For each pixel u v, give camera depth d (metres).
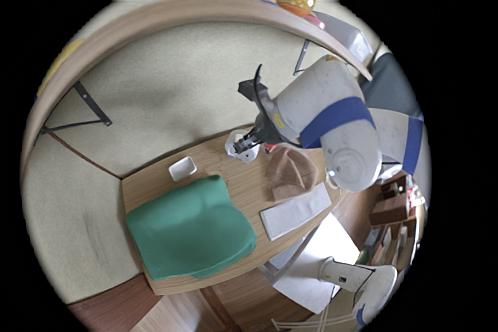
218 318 0.615
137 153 0.345
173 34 0.108
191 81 0.227
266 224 0.325
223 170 0.385
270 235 0.313
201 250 0.272
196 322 0.578
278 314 0.603
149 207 0.293
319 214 0.331
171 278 0.260
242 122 0.456
